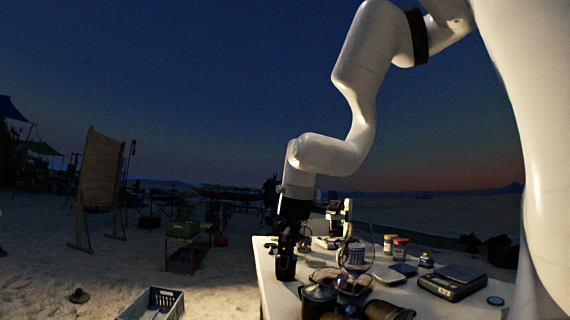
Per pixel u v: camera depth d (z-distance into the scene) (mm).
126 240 2387
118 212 4422
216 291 1546
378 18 202
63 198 4173
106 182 2236
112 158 2369
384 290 446
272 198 6073
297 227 403
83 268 1180
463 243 3518
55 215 2328
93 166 1931
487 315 200
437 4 148
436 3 147
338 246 941
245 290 1648
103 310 790
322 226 2161
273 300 422
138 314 852
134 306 832
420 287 421
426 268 547
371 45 222
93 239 1983
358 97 267
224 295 1494
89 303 783
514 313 52
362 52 232
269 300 421
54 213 2416
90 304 779
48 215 2159
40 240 1226
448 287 331
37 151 6696
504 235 2892
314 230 2138
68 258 1211
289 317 347
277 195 5974
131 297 1079
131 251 2033
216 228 4683
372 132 313
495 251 1654
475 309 238
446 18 162
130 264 1656
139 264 1730
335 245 855
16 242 877
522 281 59
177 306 984
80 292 783
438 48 212
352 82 253
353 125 365
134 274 1468
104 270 1320
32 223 1515
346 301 410
